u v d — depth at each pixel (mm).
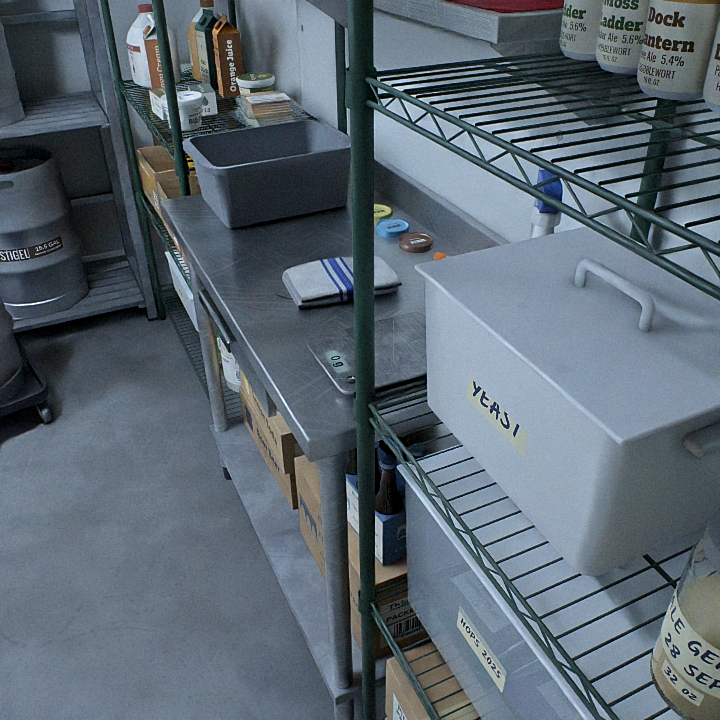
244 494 1882
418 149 1590
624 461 592
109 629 1771
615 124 551
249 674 1667
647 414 591
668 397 610
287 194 1593
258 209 1583
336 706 1470
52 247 2766
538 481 710
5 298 2813
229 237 1555
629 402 605
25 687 1640
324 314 1275
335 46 1767
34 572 1920
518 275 799
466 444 841
